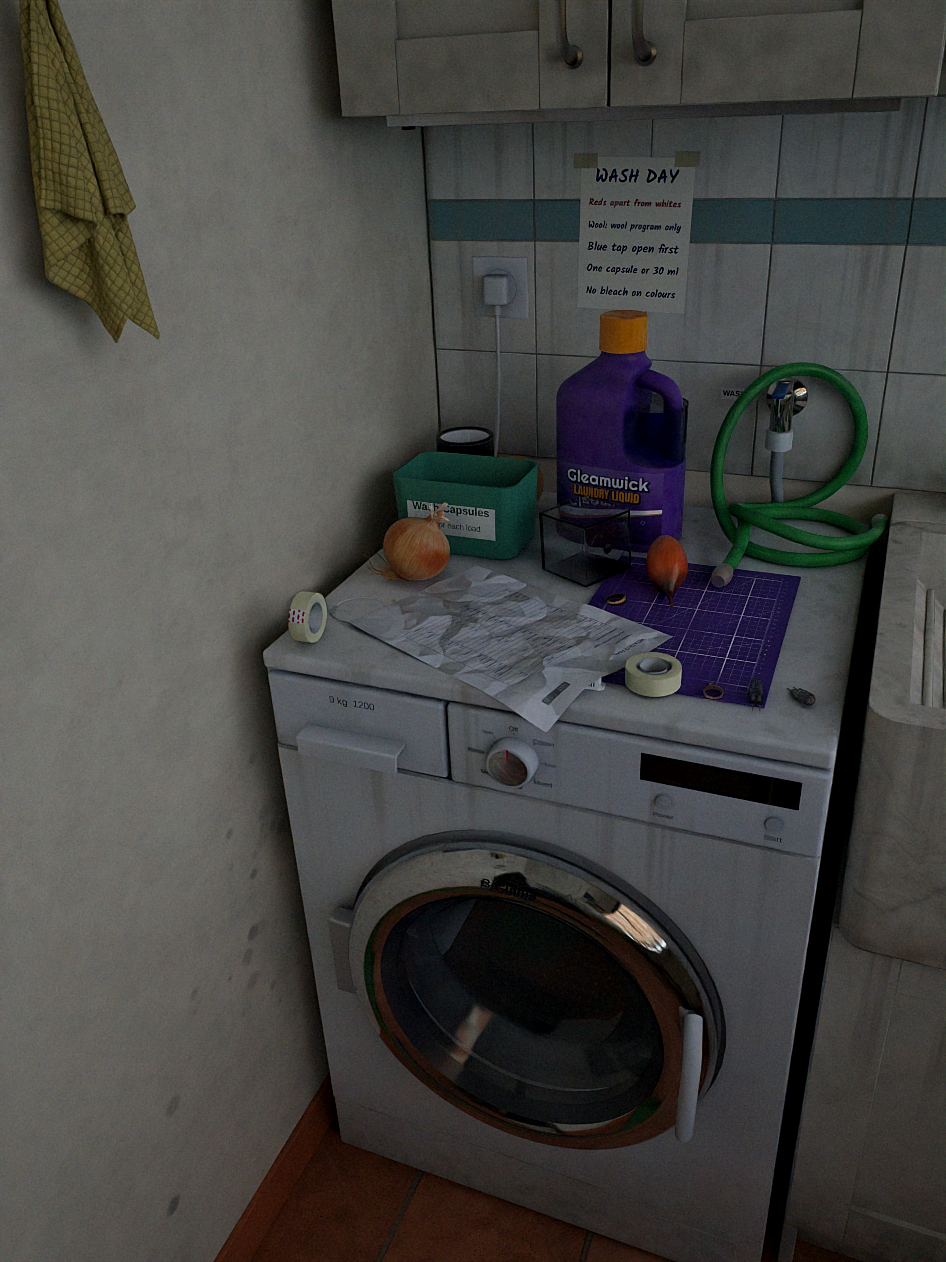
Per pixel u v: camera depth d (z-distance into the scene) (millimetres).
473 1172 1422
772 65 947
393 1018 1262
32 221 808
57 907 946
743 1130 1178
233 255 1052
